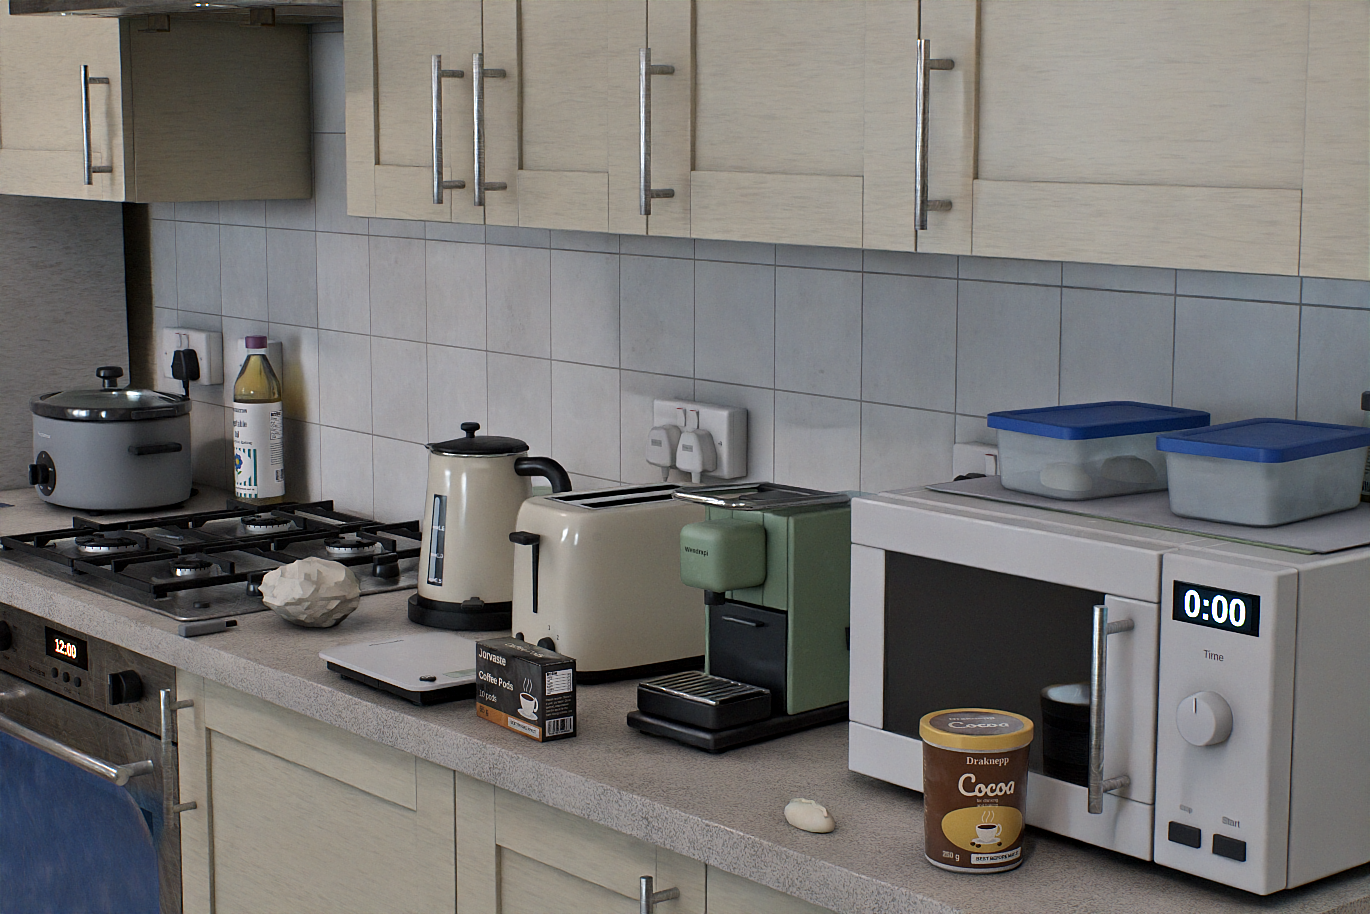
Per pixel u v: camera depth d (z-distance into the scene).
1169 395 2.407
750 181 2.398
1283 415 2.303
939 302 2.642
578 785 2.245
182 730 2.902
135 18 3.399
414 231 3.433
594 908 2.292
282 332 3.746
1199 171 1.978
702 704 2.322
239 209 3.814
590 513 2.581
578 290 3.147
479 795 2.415
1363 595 1.896
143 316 4.116
